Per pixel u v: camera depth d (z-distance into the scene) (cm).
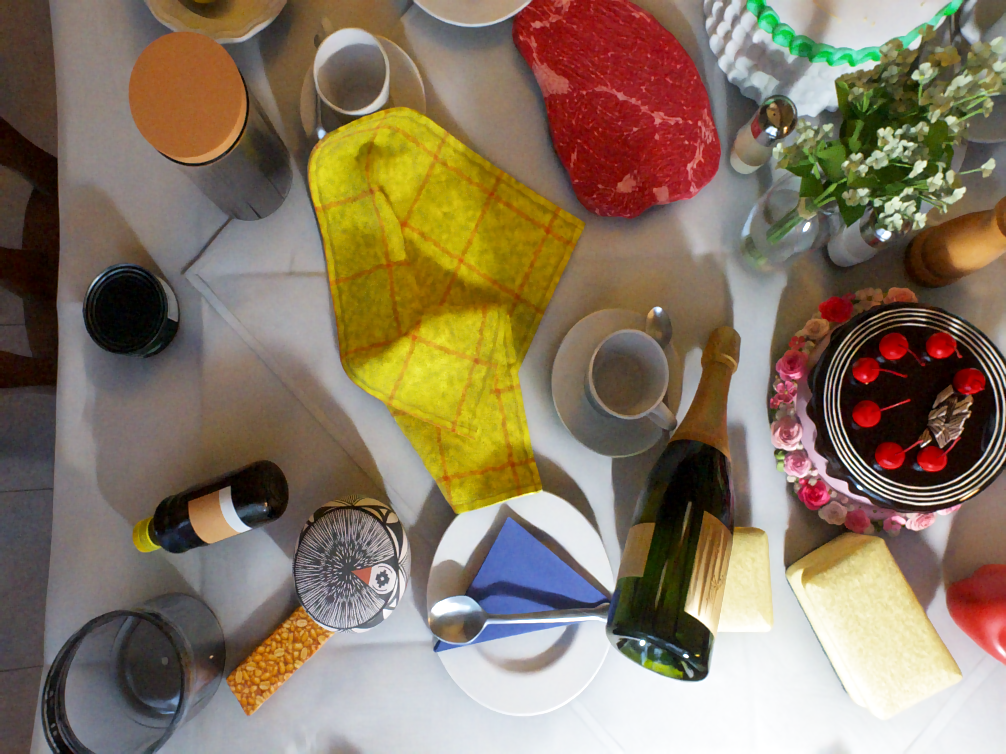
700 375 67.8
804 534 66.3
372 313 67.3
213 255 69.6
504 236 69.1
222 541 67.1
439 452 65.9
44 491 142.9
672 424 60.7
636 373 66.2
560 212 69.2
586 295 68.8
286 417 68.1
